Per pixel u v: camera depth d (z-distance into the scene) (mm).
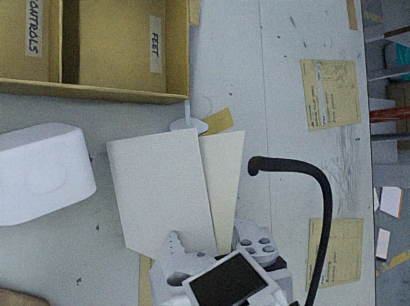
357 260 584
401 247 2559
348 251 569
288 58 494
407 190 2630
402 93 2375
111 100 339
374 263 618
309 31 524
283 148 483
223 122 421
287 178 486
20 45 291
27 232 294
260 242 189
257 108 456
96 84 329
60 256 310
